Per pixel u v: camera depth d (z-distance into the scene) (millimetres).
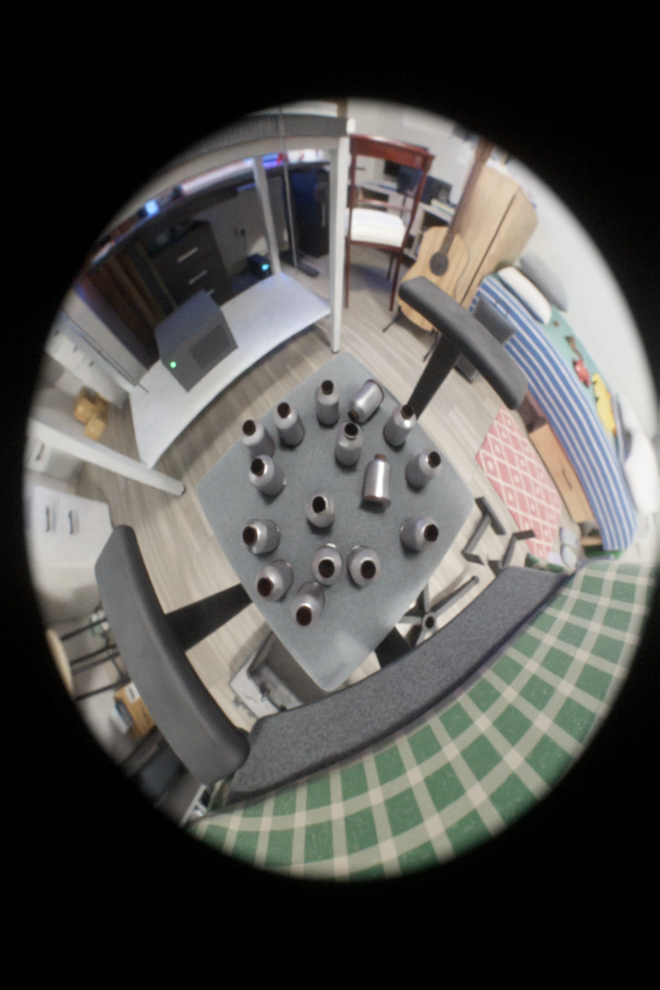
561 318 727
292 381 914
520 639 104
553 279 426
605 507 575
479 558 637
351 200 525
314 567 229
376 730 106
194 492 755
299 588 273
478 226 475
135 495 718
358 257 1323
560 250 490
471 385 1012
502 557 781
